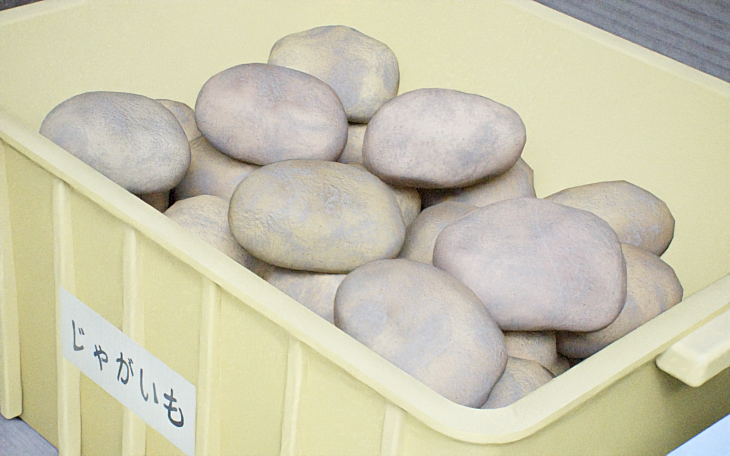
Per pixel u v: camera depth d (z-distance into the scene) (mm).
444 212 765
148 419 657
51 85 803
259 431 610
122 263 642
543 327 659
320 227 682
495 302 647
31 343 738
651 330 567
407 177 766
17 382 757
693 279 810
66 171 636
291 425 579
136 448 682
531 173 837
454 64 892
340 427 566
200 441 632
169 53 856
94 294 671
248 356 595
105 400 701
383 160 764
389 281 615
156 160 738
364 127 845
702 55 846
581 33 819
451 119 754
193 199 764
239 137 774
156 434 676
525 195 819
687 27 848
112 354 662
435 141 755
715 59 840
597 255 659
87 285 673
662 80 788
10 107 789
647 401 598
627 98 808
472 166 765
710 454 505
